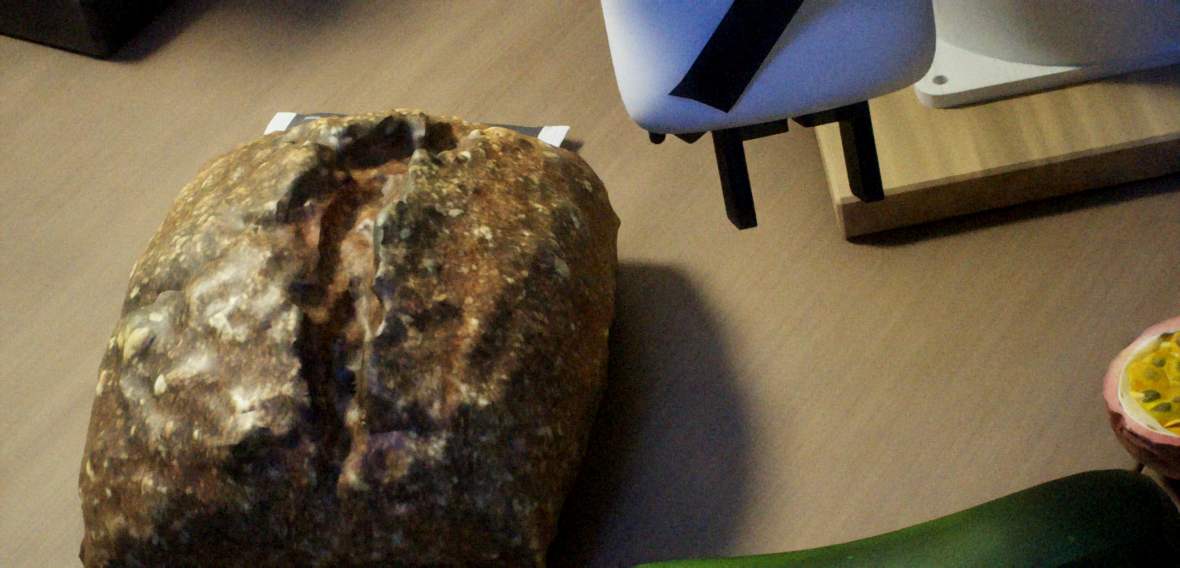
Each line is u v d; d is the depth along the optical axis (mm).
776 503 646
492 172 658
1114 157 713
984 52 748
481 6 867
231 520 611
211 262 637
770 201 747
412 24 866
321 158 648
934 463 646
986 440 649
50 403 737
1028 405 656
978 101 740
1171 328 628
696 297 718
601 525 652
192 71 871
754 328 702
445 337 612
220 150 827
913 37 537
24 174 840
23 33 909
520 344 619
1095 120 722
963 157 720
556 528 619
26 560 684
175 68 875
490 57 839
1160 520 554
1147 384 615
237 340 616
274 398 607
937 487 639
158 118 851
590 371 641
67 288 782
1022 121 728
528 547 610
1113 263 694
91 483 631
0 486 711
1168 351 623
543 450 613
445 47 850
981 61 747
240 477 607
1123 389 615
